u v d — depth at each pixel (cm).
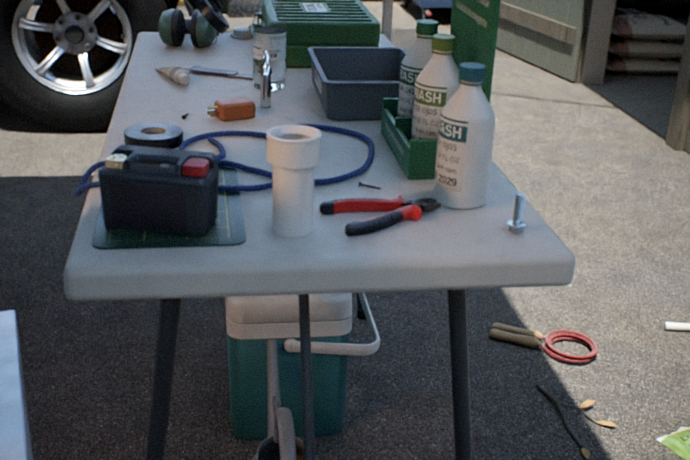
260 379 186.7
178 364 219.2
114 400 204.7
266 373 186.3
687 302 257.6
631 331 241.3
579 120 420.5
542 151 377.2
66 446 189.1
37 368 215.6
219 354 224.0
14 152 354.4
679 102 379.2
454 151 117.0
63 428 194.7
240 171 130.6
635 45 497.6
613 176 352.1
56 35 368.7
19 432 89.2
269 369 179.2
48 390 207.4
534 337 230.9
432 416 203.1
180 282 102.7
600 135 400.3
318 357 186.3
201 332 233.4
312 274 104.5
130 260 102.9
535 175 350.1
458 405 127.0
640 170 359.5
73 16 366.6
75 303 245.2
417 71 137.0
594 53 477.6
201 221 107.6
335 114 154.1
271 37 165.9
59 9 368.3
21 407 93.0
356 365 221.5
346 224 114.3
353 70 177.0
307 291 105.4
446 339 234.3
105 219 109.5
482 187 119.5
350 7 200.1
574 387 215.8
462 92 116.0
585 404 206.7
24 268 263.3
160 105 159.8
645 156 375.7
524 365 224.0
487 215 118.6
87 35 370.3
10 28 358.7
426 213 118.5
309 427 132.0
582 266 277.0
